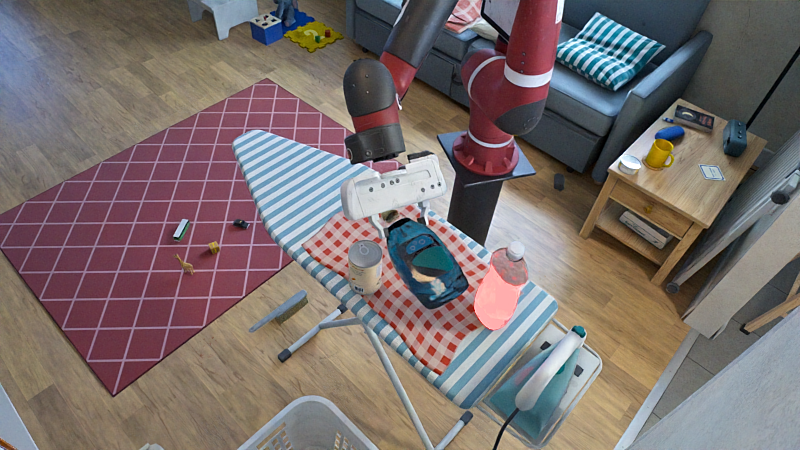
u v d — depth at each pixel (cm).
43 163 261.8
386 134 90.9
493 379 106.1
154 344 199.9
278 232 127.9
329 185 139.6
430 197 96.4
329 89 317.0
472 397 103.1
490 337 112.2
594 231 252.9
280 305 208.7
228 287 219.1
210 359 198.0
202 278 221.2
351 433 158.3
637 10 273.3
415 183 95.3
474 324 113.9
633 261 241.9
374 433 183.5
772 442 56.5
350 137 90.6
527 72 110.0
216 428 181.2
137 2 376.0
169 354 197.9
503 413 104.0
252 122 291.3
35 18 354.9
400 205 94.1
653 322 220.4
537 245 244.9
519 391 96.8
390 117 91.3
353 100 90.7
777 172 211.6
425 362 107.3
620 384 200.9
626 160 214.7
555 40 105.7
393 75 103.9
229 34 352.8
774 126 276.7
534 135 278.8
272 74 324.1
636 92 228.8
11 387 185.6
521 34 104.4
